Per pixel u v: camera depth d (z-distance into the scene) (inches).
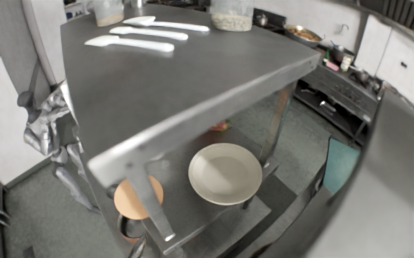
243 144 26.35
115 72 10.34
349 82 73.58
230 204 19.56
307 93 108.84
